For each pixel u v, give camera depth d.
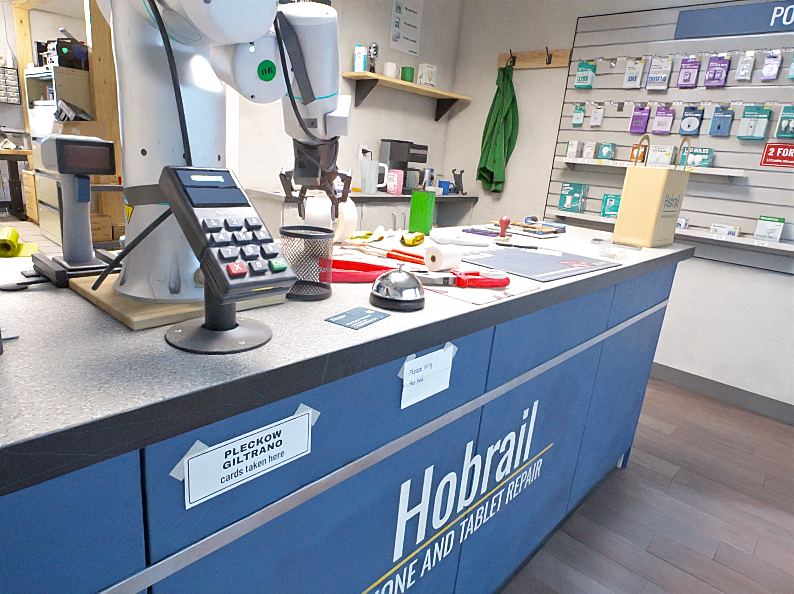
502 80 3.259
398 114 3.303
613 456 1.832
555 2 3.054
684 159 2.609
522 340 1.011
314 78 0.784
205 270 0.493
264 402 0.506
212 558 0.559
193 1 0.510
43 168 4.848
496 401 0.993
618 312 1.436
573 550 1.573
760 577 1.535
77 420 0.384
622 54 2.828
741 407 2.699
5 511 0.393
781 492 1.977
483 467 1.027
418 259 1.043
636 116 2.797
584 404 1.419
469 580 1.123
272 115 2.632
